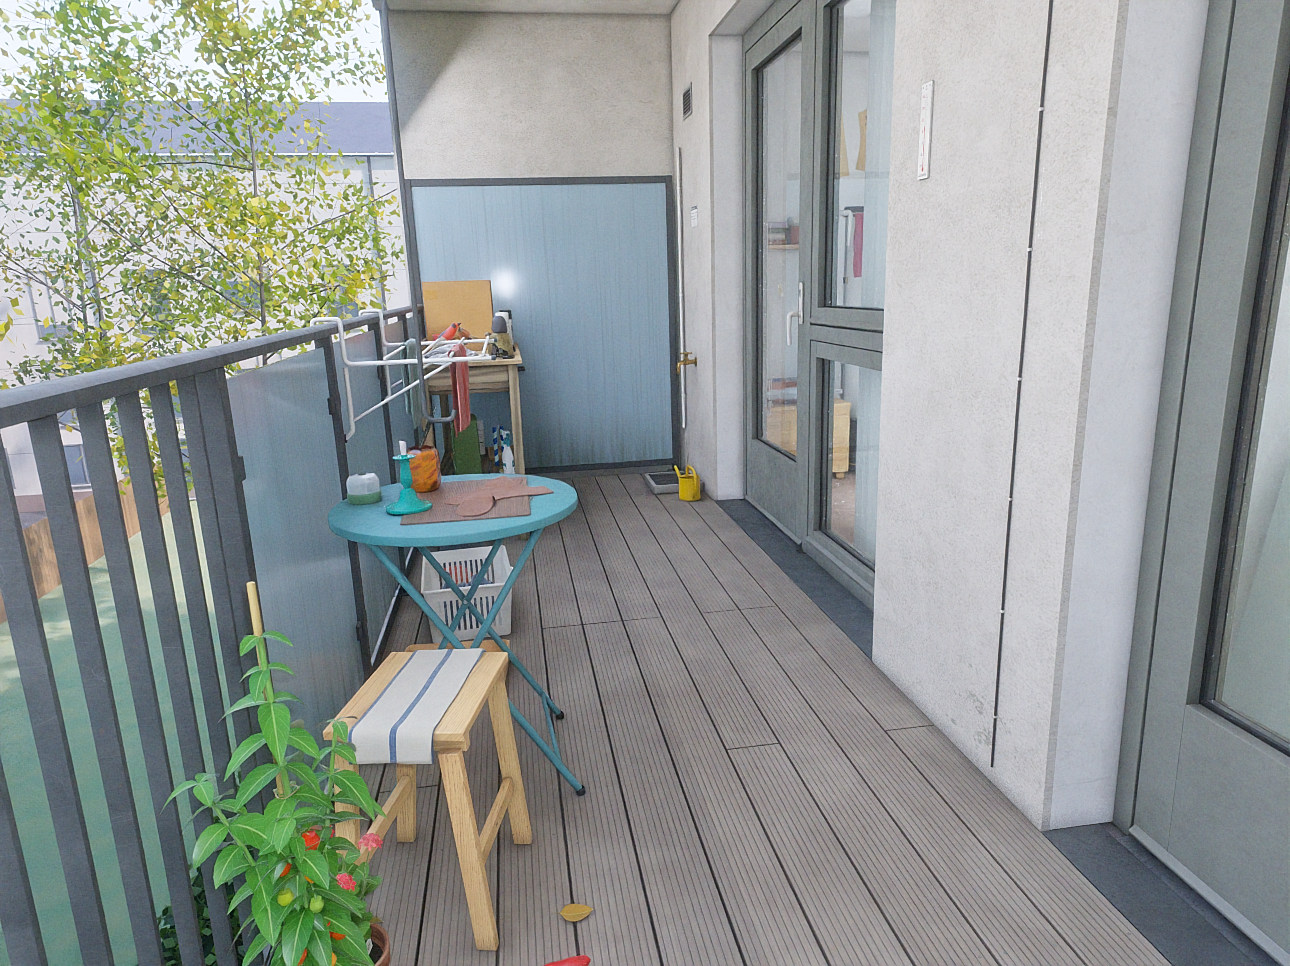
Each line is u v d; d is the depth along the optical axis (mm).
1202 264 1502
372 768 2135
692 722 2298
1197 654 1590
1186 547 1581
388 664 1704
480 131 4799
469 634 2881
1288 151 1375
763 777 2036
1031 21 1659
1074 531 1658
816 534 3526
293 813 1004
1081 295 1566
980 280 1890
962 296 1967
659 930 1572
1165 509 1620
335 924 1025
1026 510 1780
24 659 830
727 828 1853
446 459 4690
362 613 2409
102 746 965
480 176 4854
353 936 1055
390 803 1711
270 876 965
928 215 2097
